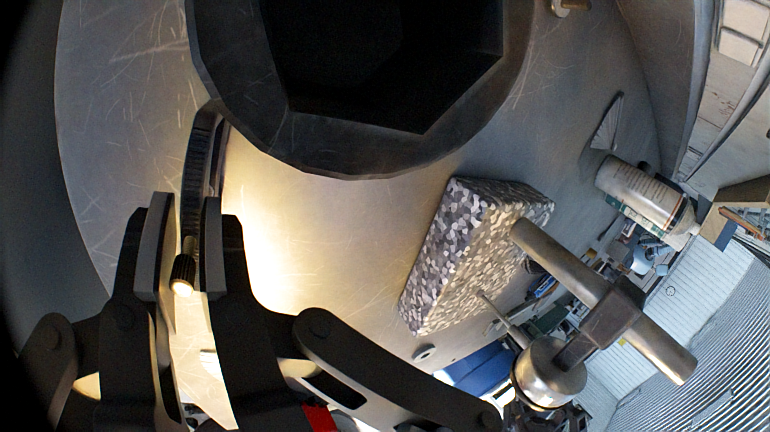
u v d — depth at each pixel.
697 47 0.197
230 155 0.093
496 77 0.055
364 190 0.147
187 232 0.050
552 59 0.178
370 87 0.082
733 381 2.009
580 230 0.496
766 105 0.136
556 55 0.178
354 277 0.180
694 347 4.962
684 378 0.076
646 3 0.158
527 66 0.167
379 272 0.193
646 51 0.248
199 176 0.050
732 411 1.391
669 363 0.087
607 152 0.362
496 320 0.469
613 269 1.517
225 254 0.052
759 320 2.376
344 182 0.137
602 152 0.346
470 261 0.180
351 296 0.189
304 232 0.137
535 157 0.234
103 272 0.058
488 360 1.359
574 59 0.193
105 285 0.059
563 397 0.127
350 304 0.194
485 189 0.177
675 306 6.412
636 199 0.321
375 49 0.084
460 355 0.501
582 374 0.145
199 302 0.110
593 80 0.229
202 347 0.123
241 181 0.101
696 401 2.765
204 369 0.132
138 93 0.052
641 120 0.421
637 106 0.365
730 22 0.086
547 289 0.481
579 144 0.280
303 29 0.067
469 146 0.177
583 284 0.142
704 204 1.324
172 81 0.061
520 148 0.212
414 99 0.062
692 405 2.797
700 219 1.346
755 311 2.728
